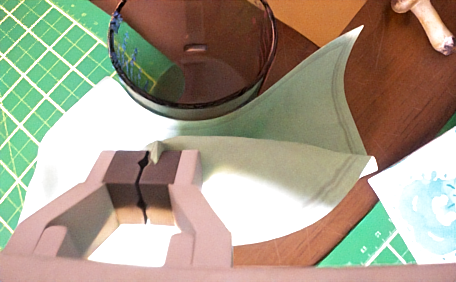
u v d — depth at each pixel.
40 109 0.212
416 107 0.220
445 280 0.055
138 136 0.163
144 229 0.161
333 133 0.213
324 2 0.237
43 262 0.061
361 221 0.199
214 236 0.075
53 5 0.231
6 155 0.204
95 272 0.059
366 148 0.213
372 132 0.215
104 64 0.220
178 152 0.102
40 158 0.190
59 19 0.228
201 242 0.074
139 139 0.167
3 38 0.224
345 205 0.204
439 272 0.057
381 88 0.223
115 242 0.175
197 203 0.084
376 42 0.231
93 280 0.058
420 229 0.187
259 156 0.123
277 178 0.124
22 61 0.220
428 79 0.225
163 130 0.153
